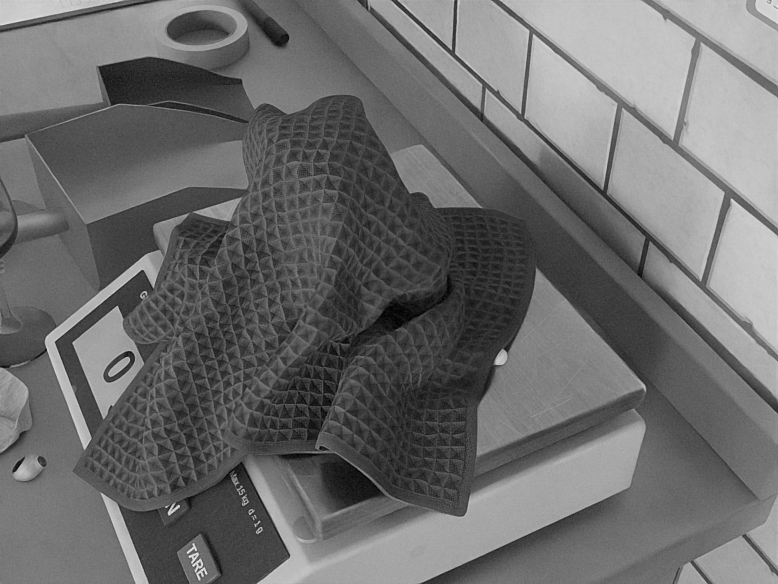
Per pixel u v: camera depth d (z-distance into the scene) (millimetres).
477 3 932
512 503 659
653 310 788
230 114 1035
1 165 1023
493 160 935
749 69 651
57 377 790
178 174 994
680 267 783
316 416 634
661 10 709
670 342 772
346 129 632
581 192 876
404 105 1072
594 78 807
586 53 806
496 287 718
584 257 846
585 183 866
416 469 608
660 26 716
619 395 654
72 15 1238
